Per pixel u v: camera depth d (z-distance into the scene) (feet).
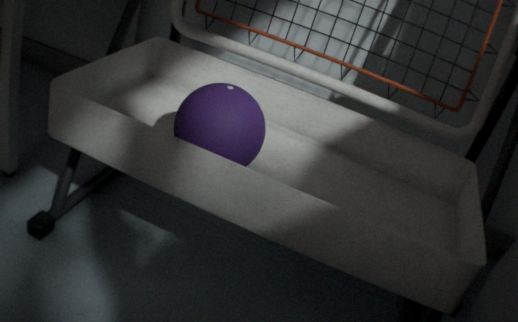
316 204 2.386
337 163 3.498
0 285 2.792
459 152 4.374
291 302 3.455
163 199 4.077
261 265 3.715
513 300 1.650
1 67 3.223
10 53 3.142
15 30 3.085
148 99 3.558
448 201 3.473
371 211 3.071
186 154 2.518
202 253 3.651
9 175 3.702
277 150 3.420
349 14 4.204
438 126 3.224
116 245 3.454
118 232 3.577
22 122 4.439
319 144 3.672
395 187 3.430
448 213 3.319
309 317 3.370
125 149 2.642
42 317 2.709
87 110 2.624
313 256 2.520
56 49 5.394
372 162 3.602
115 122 2.590
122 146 2.641
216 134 2.625
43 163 4.004
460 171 3.396
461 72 4.073
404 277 2.392
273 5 4.396
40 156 4.074
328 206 2.369
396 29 4.120
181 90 3.839
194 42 4.810
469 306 3.891
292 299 3.485
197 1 3.494
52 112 2.722
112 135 2.634
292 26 4.423
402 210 3.184
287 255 3.898
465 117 4.223
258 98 3.696
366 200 3.170
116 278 3.185
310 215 2.423
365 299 3.676
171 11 3.538
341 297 3.631
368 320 3.482
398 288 2.431
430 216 3.216
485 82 4.031
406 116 3.266
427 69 4.171
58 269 3.082
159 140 2.539
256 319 3.229
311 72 3.383
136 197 3.996
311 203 2.393
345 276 3.856
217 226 3.974
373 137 3.521
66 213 3.573
